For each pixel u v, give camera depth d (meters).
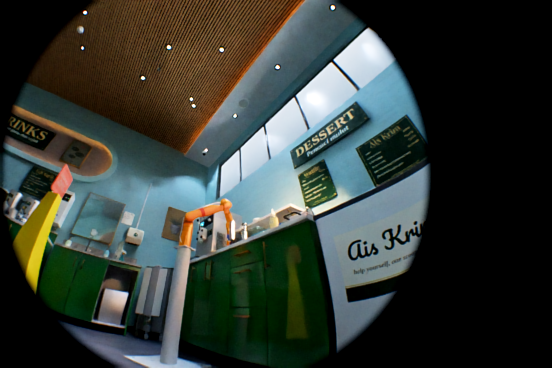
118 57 2.811
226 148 4.175
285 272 1.025
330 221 0.918
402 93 1.313
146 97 3.403
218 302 1.410
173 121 3.802
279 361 0.801
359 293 0.667
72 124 3.294
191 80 3.108
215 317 1.363
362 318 0.605
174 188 3.858
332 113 1.973
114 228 2.843
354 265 0.735
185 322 1.686
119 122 3.870
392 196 0.702
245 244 1.431
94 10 2.212
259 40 2.533
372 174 1.364
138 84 3.184
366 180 1.413
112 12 2.272
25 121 2.752
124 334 1.890
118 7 2.223
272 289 1.050
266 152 2.924
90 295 1.907
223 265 1.552
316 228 1.032
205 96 3.327
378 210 0.735
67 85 3.196
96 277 2.036
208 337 1.327
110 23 2.410
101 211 2.858
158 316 2.045
